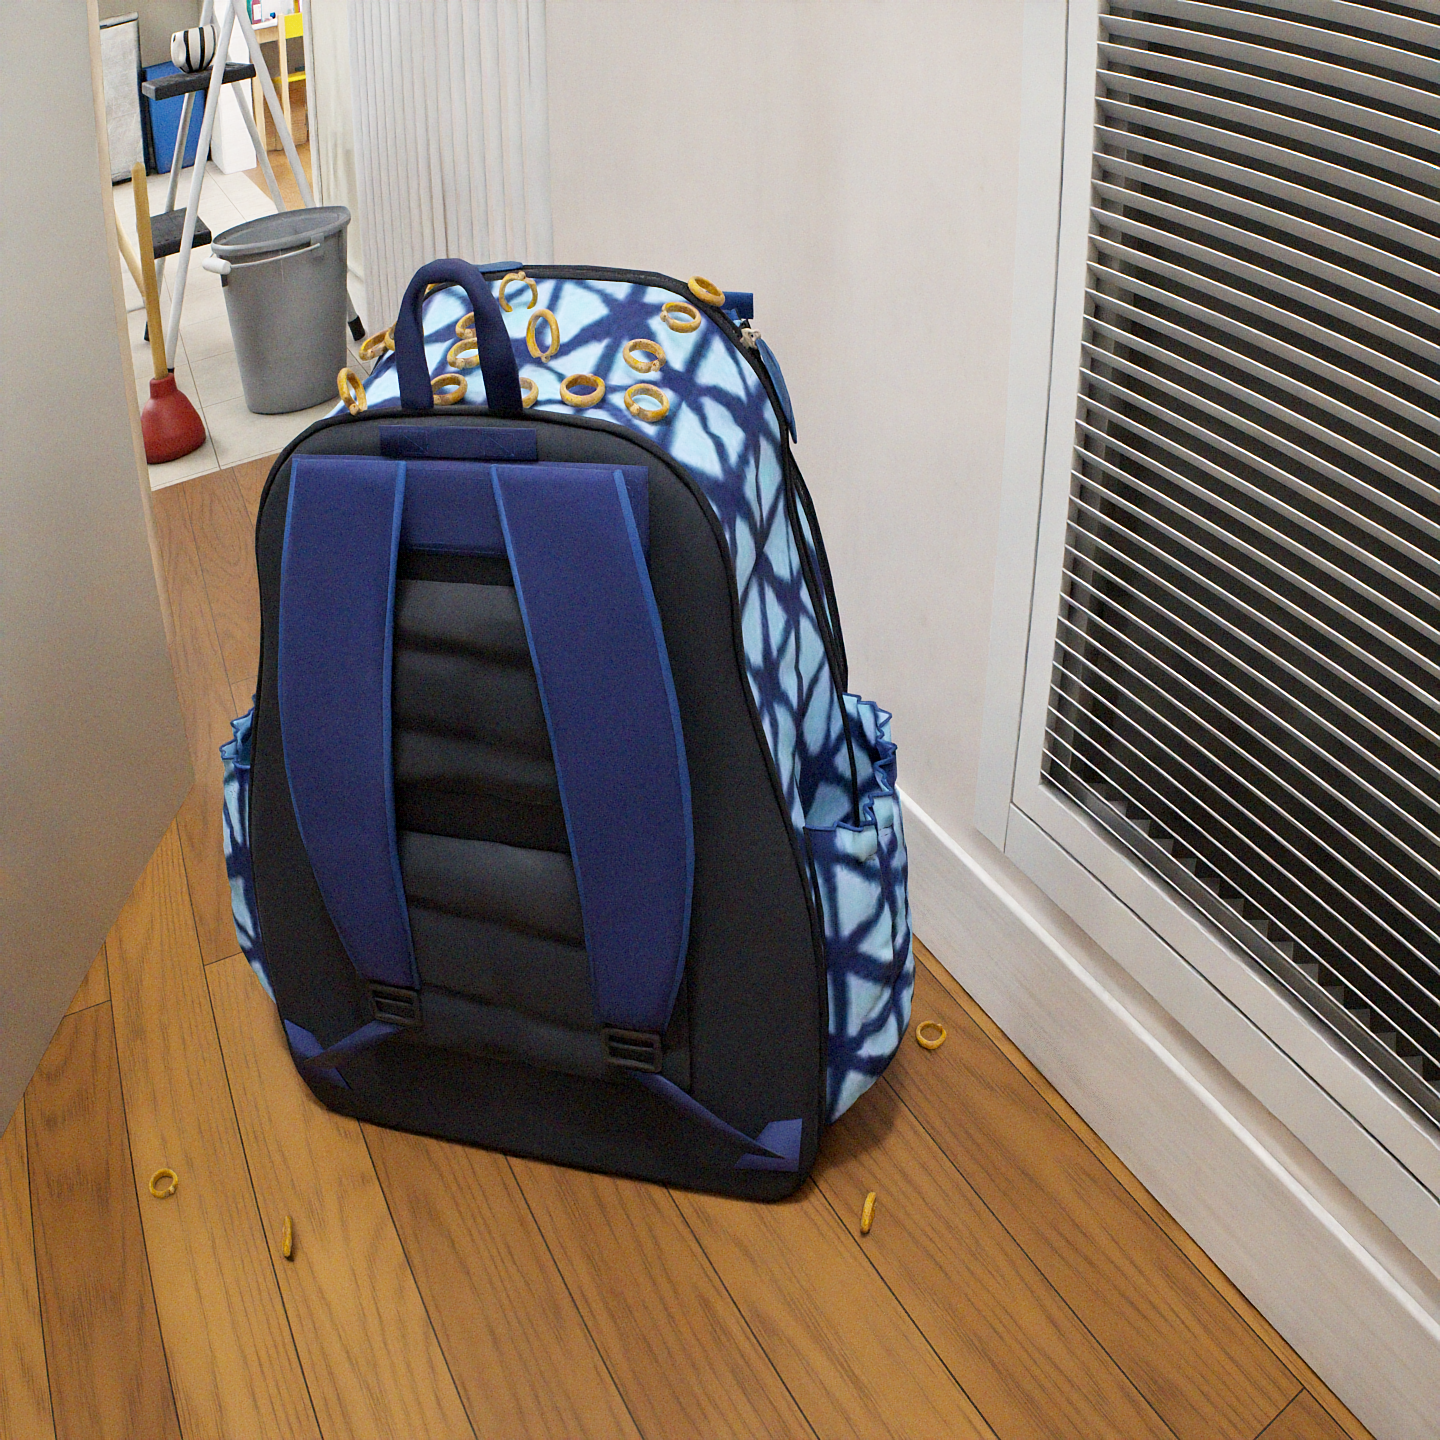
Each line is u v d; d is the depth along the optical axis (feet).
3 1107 2.354
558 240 4.136
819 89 2.559
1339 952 1.854
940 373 2.426
